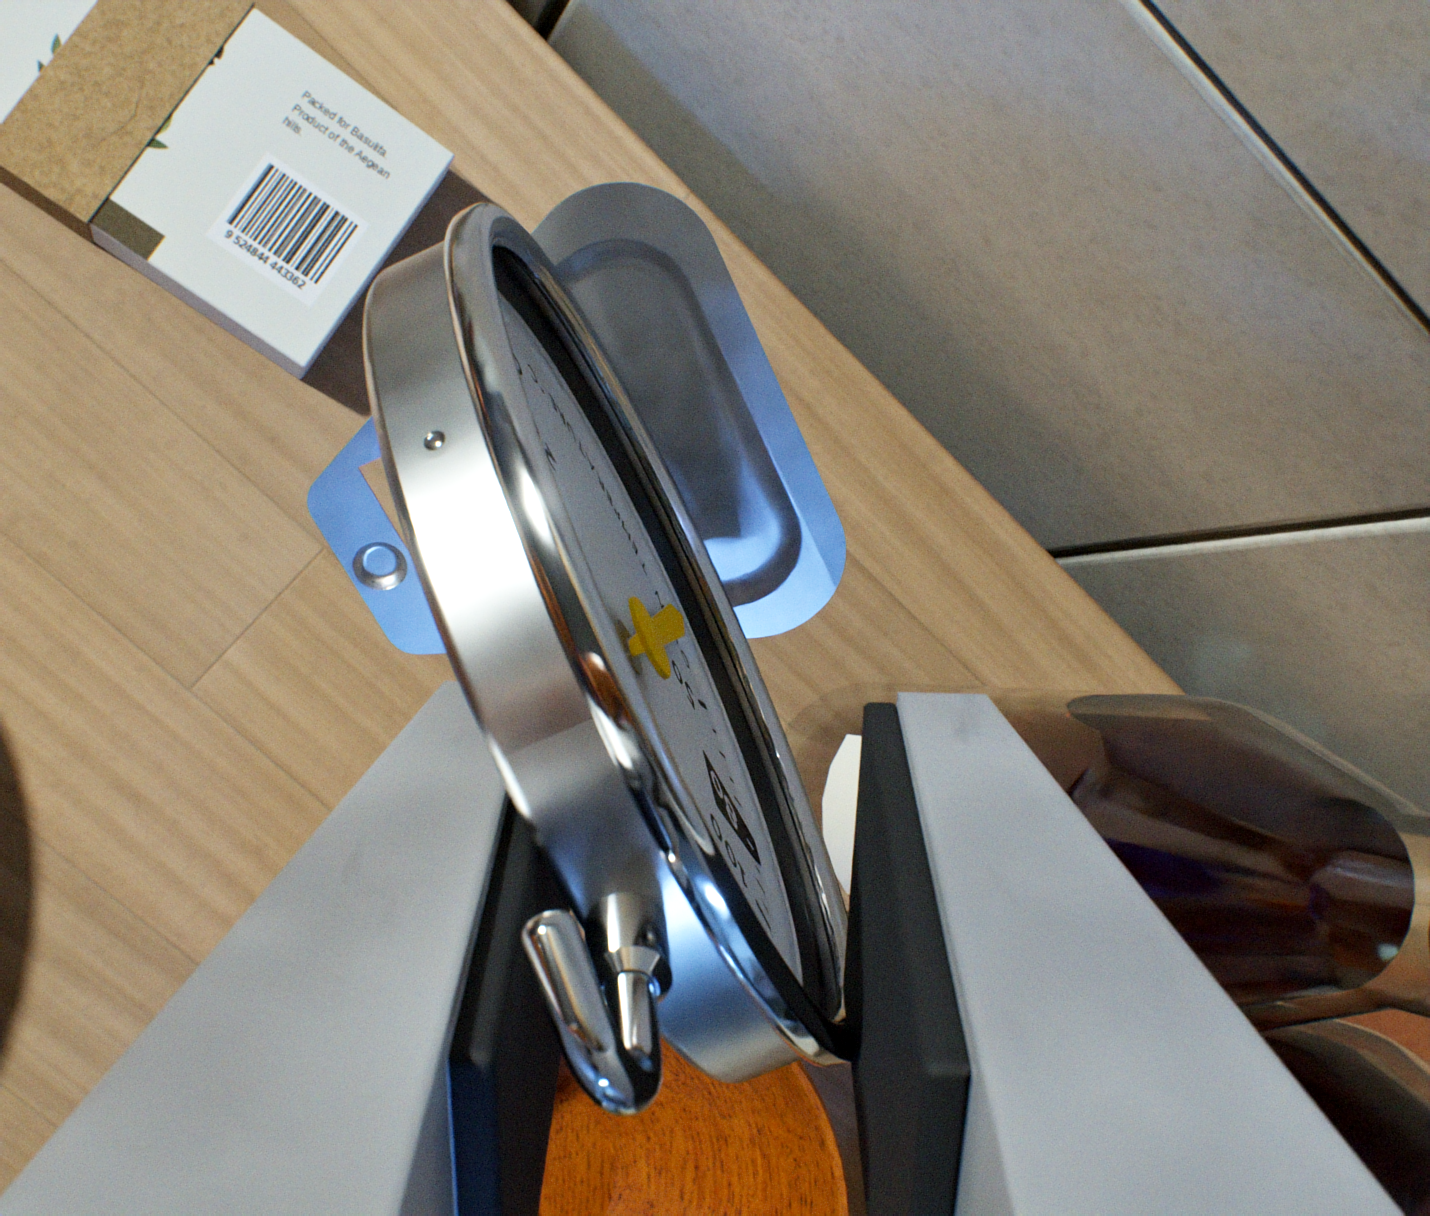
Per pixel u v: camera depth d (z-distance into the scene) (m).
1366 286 0.277
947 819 0.080
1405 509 0.322
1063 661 0.401
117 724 0.330
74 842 0.327
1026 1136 0.059
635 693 0.075
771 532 0.140
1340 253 0.274
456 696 0.091
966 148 0.324
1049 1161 0.058
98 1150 0.057
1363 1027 0.348
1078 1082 0.062
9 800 0.323
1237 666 0.431
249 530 0.340
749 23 0.341
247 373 0.341
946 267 0.367
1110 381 0.358
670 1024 0.084
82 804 0.328
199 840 0.335
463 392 0.081
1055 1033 0.065
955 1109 0.065
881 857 0.082
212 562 0.337
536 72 0.363
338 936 0.070
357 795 0.081
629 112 0.413
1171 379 0.341
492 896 0.075
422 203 0.340
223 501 0.338
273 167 0.328
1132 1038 0.064
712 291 0.129
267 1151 0.057
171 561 0.335
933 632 0.390
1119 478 0.392
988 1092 0.061
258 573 0.340
